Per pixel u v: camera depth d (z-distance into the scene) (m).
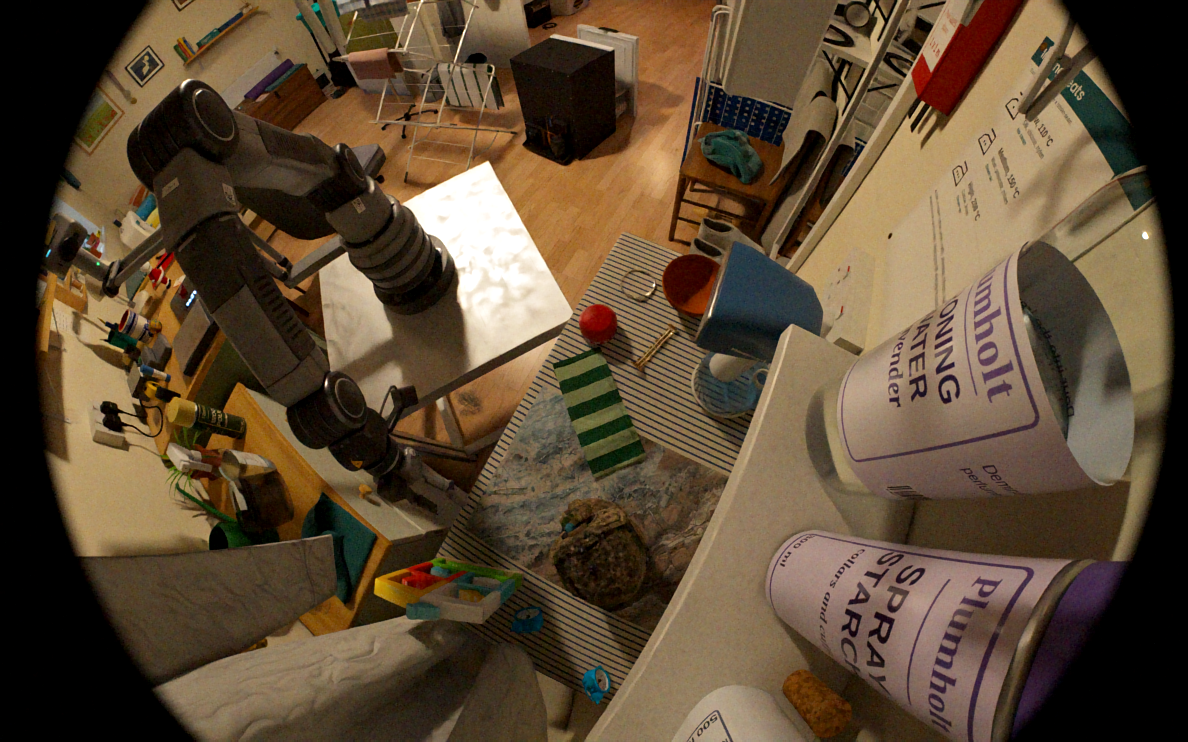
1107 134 0.064
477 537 0.500
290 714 0.131
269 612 0.253
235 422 0.597
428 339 0.734
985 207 0.185
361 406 0.286
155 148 0.124
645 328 0.620
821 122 0.842
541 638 0.440
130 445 0.438
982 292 0.080
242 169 0.231
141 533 0.313
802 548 0.152
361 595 0.506
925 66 0.251
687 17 2.861
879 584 0.088
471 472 1.355
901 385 0.113
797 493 0.186
